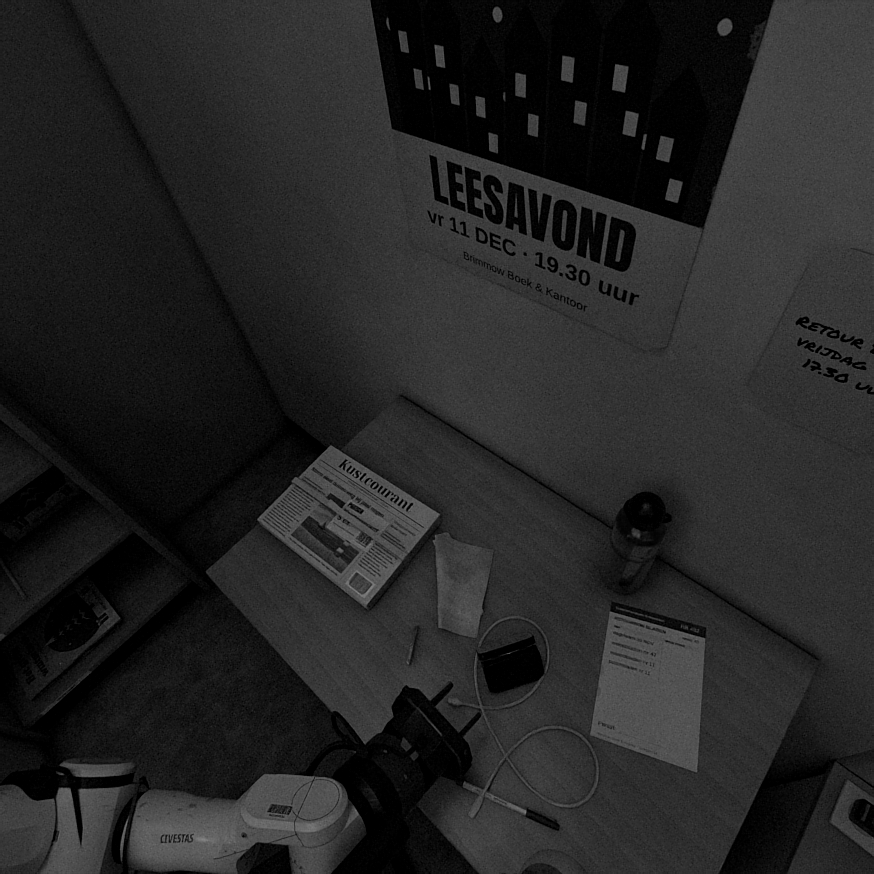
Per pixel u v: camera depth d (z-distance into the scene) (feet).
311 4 2.247
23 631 5.541
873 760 3.339
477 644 3.030
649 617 3.009
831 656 2.730
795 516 2.283
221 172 3.809
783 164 1.481
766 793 4.118
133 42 3.452
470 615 3.107
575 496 3.419
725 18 1.356
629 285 2.082
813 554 2.355
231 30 2.710
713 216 1.700
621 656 2.907
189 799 2.002
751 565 2.689
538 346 2.699
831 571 2.349
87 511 5.034
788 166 1.476
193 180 4.225
